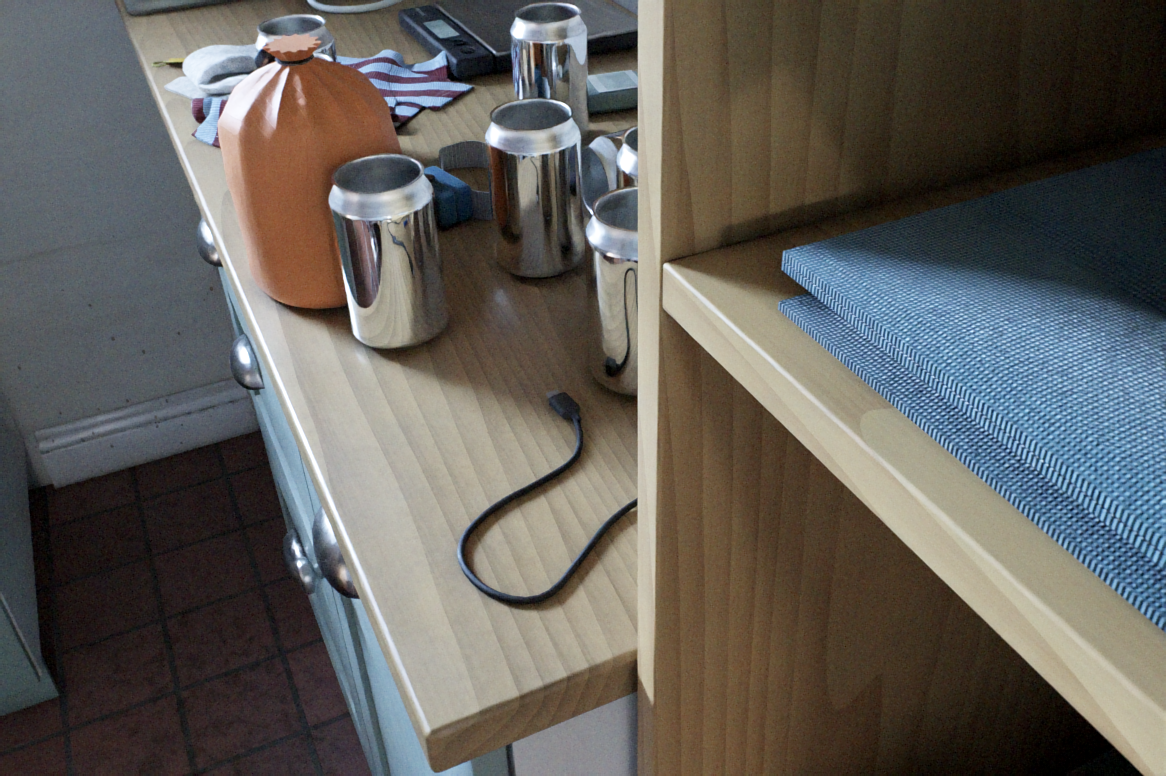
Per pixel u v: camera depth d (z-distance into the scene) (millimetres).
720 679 498
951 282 290
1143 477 225
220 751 1472
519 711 483
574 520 572
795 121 344
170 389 1942
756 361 311
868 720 583
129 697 1550
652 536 428
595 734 528
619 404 654
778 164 350
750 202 353
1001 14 357
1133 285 290
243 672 1580
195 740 1487
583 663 495
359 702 1152
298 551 1289
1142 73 402
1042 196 334
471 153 929
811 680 534
